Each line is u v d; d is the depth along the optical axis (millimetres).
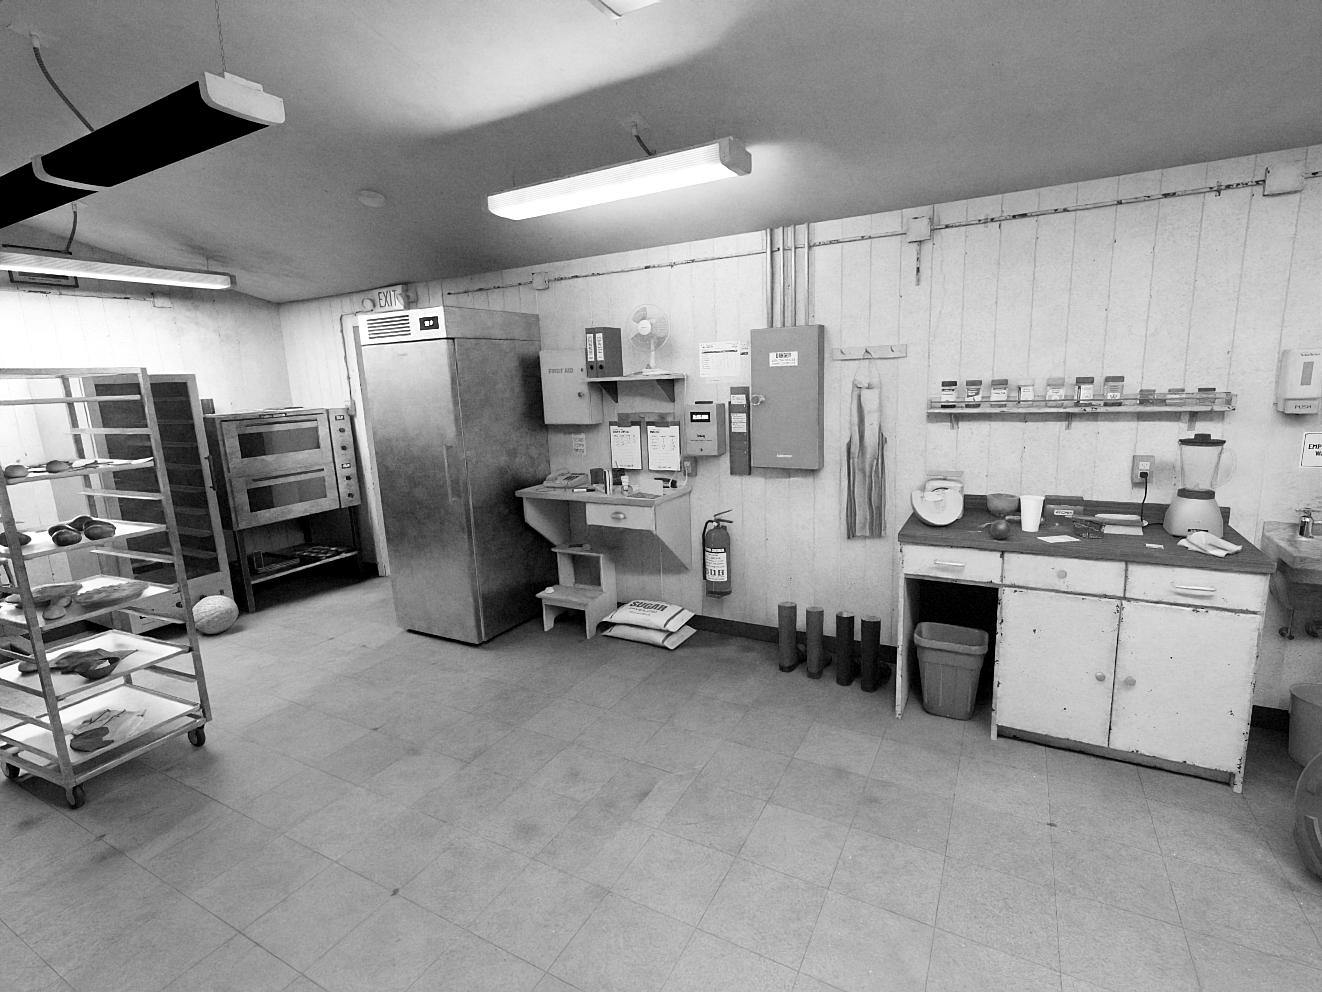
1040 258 2795
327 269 4460
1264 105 2152
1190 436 2660
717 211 3170
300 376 5452
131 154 2240
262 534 5411
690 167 2391
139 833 2365
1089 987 1641
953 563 2604
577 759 2694
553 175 2933
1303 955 1709
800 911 1899
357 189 3217
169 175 3222
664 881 2031
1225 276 2520
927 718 2894
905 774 2508
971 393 2939
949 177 2716
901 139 2471
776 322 3403
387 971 1765
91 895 2085
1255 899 1885
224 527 4556
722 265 3489
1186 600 2287
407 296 4607
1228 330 2544
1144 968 1687
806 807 2343
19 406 4070
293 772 2693
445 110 2495
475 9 1965
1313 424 2477
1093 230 2690
